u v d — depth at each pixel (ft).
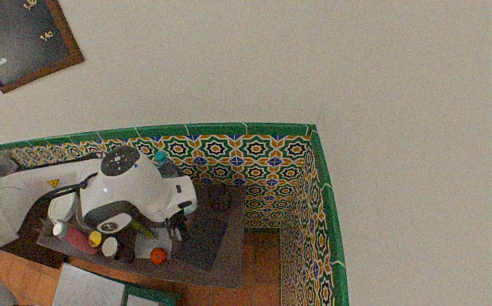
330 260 1.411
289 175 2.790
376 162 0.925
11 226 0.615
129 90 1.740
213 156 2.521
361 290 0.929
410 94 0.618
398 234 0.701
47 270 4.029
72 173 1.024
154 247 2.259
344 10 1.049
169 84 1.712
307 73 1.572
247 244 4.751
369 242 0.940
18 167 2.889
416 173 0.616
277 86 1.711
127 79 1.634
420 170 0.592
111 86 1.681
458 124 0.400
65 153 2.557
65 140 2.258
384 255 0.782
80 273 2.054
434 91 0.485
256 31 1.304
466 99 0.357
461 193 0.394
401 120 0.699
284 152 2.400
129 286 2.125
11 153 2.591
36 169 0.840
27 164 2.908
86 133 2.173
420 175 0.592
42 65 1.317
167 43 1.376
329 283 1.358
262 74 1.620
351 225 1.187
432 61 0.464
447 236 0.432
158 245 2.277
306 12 1.141
